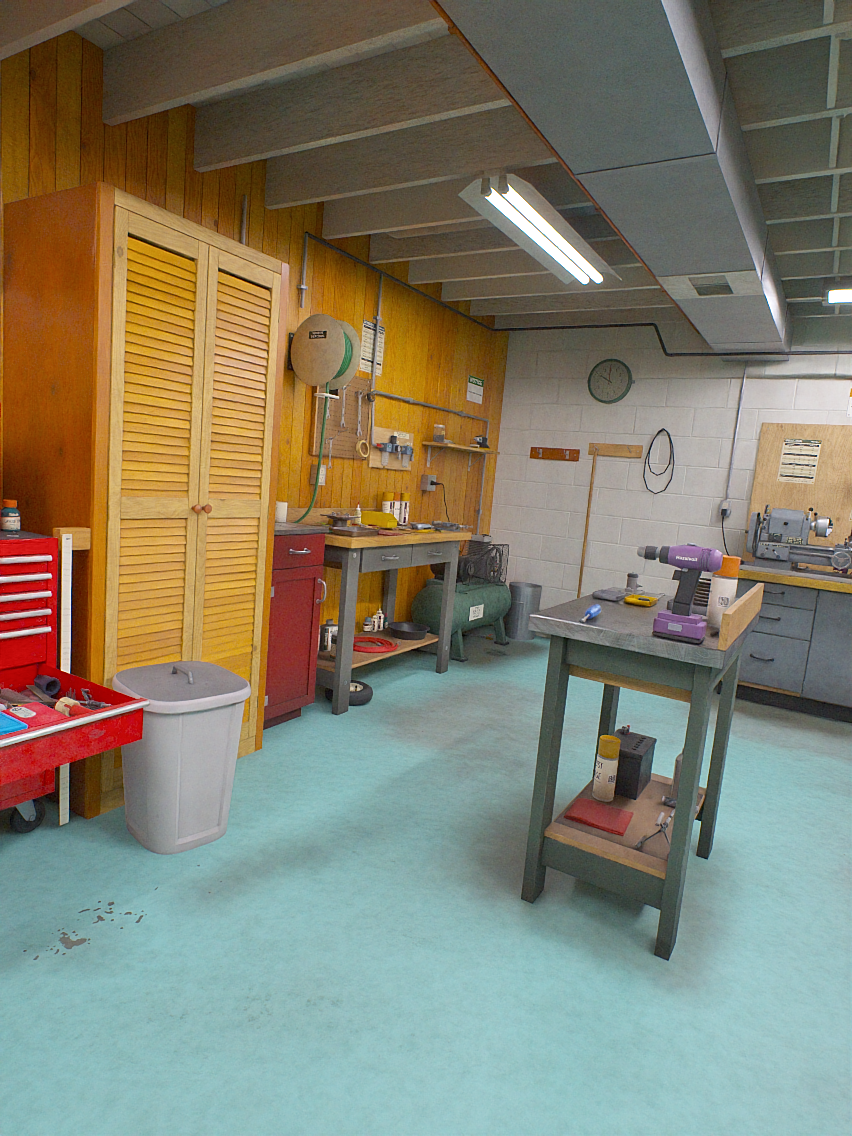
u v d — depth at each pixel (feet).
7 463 7.597
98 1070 4.372
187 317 7.441
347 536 10.670
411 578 15.478
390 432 13.838
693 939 6.187
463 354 16.015
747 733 11.856
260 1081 4.395
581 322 15.975
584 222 10.493
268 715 9.840
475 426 17.028
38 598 6.483
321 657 11.645
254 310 8.235
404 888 6.572
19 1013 4.754
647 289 13.892
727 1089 4.640
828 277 12.271
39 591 6.444
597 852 6.214
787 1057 4.953
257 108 8.530
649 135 5.947
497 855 7.295
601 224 10.363
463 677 13.718
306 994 5.150
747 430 15.146
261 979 5.260
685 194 7.041
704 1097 4.562
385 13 5.978
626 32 4.643
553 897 6.636
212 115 8.934
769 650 13.376
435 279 13.393
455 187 10.118
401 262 13.441
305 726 10.425
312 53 6.413
